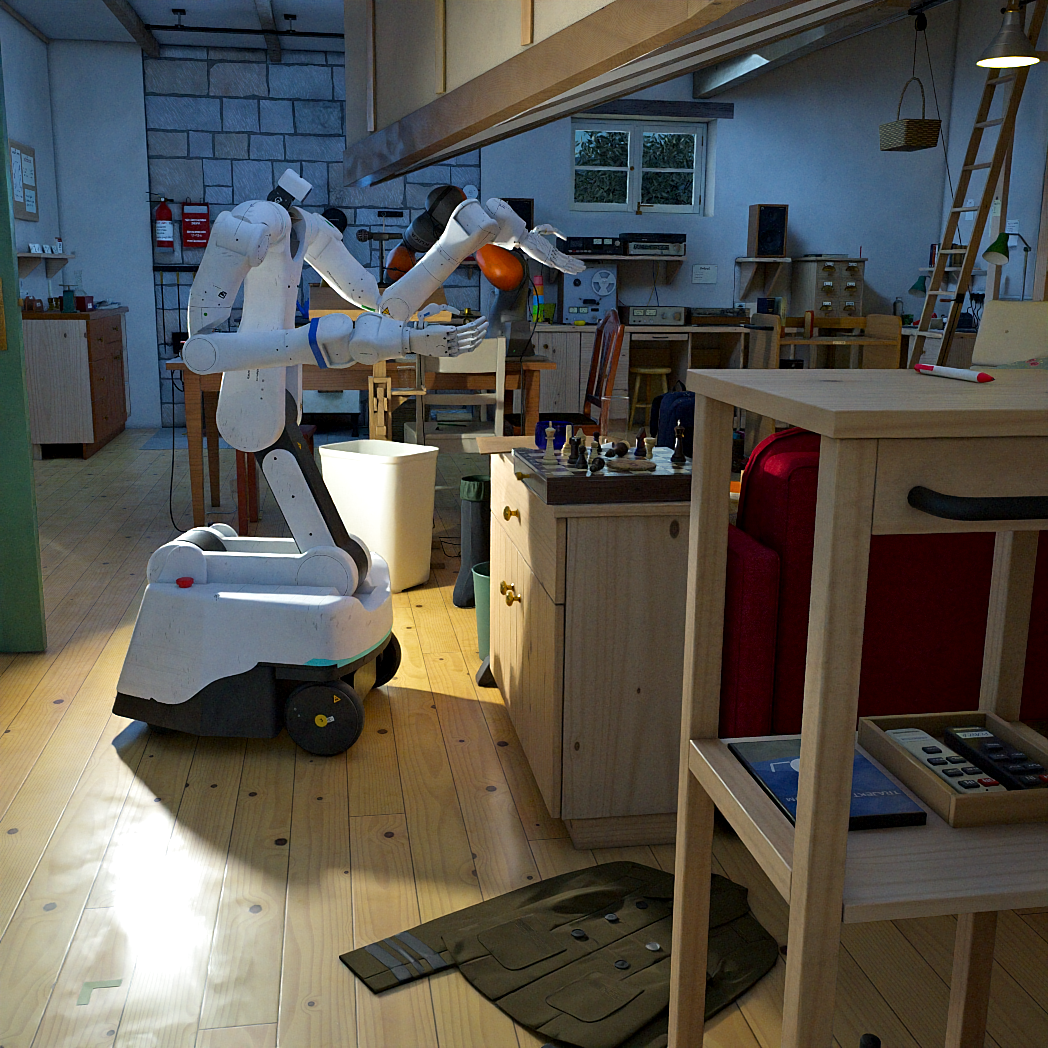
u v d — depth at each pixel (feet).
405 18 15.401
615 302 27.489
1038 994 6.065
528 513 8.027
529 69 13.075
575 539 7.062
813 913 3.186
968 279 23.519
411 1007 5.894
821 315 27.751
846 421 2.873
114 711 9.199
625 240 27.058
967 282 23.529
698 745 4.143
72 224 25.940
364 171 16.787
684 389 23.249
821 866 3.159
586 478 7.019
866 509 2.961
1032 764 3.928
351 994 5.993
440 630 12.107
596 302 27.413
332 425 27.905
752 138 28.094
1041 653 7.914
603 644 7.235
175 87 25.726
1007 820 3.678
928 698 7.839
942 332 25.847
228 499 18.869
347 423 27.941
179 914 6.716
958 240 28.564
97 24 23.575
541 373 26.795
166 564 9.103
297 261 8.998
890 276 29.411
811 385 3.503
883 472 2.947
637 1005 5.828
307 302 25.593
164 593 8.982
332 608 8.615
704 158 28.752
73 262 26.108
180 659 8.882
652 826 7.573
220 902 6.849
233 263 8.084
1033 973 6.248
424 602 13.126
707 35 12.179
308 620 8.596
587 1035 5.584
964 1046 4.694
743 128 28.007
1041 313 19.438
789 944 3.301
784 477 7.403
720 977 6.104
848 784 3.120
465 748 9.112
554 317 28.192
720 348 28.973
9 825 7.760
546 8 12.751
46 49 25.074
